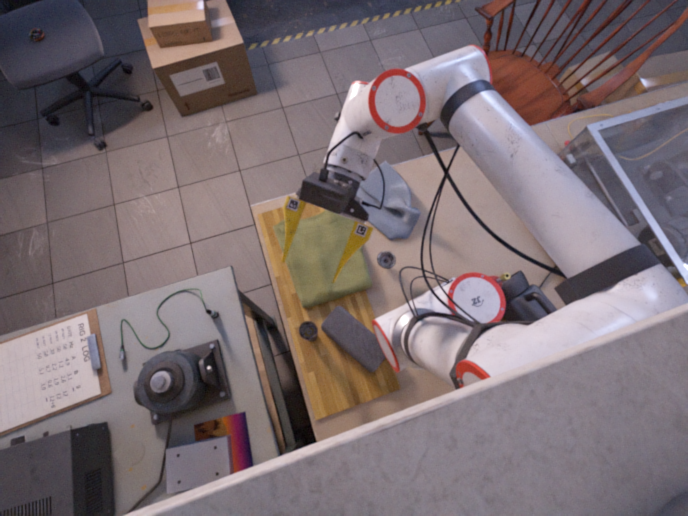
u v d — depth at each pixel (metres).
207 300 0.983
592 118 1.160
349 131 0.575
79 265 1.819
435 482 0.145
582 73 2.080
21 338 0.934
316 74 2.238
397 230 1.005
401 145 2.094
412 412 0.154
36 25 1.694
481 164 0.468
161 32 1.733
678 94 1.201
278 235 0.990
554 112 1.658
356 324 0.902
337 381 0.886
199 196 1.956
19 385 0.899
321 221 1.006
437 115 0.514
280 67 2.247
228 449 0.844
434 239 1.014
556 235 0.400
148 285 1.797
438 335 0.520
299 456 0.147
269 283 1.817
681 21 1.292
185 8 1.738
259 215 1.019
